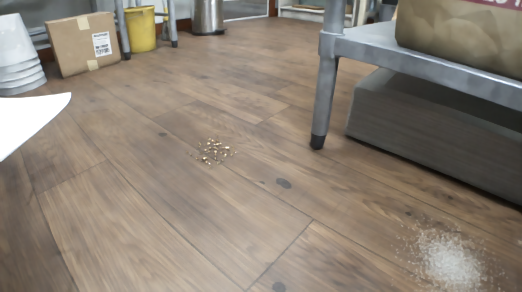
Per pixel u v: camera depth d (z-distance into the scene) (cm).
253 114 79.1
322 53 50.9
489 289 32.3
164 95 90.4
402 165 59.4
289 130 71.7
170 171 56.0
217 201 49.2
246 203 49.0
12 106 82.1
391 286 34.4
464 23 34.5
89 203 46.6
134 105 83.6
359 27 61.3
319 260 38.8
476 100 60.5
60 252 36.8
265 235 42.9
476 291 32.3
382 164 59.7
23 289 30.9
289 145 65.6
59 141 64.5
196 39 171.2
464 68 35.9
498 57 33.3
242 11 248.5
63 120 74.7
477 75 34.4
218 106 83.3
